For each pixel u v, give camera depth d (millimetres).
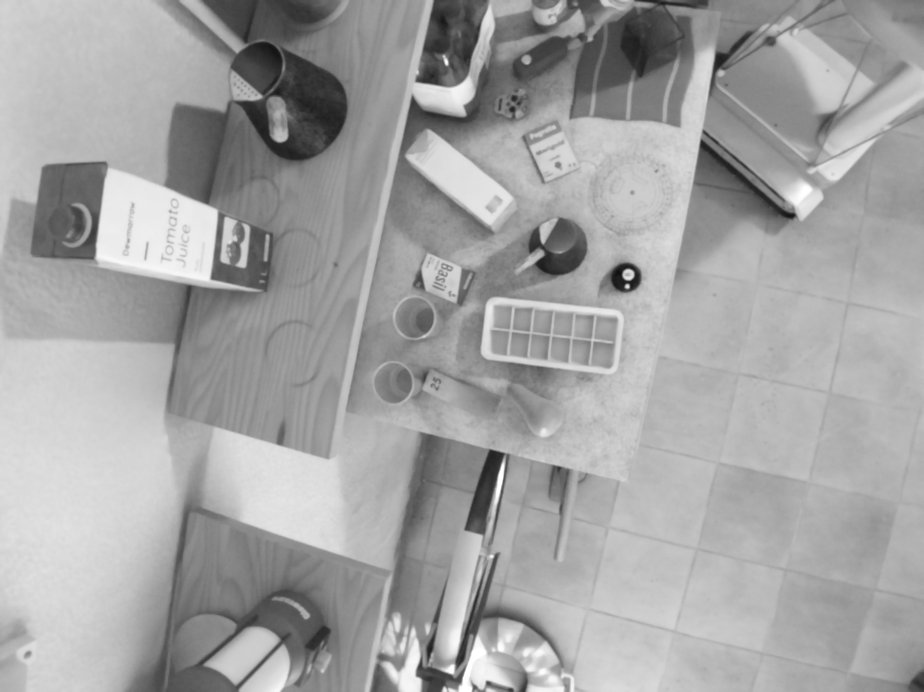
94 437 483
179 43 474
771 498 1674
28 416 408
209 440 672
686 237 1737
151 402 552
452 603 1032
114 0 393
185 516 648
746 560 1689
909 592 1577
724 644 1698
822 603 1635
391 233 1001
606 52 920
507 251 956
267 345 545
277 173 545
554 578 1815
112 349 485
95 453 487
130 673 585
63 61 365
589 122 928
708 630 1708
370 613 583
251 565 614
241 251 489
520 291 951
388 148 520
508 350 927
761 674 1670
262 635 511
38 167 370
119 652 560
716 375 1715
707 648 1708
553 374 938
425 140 914
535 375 944
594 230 926
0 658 391
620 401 914
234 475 746
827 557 1634
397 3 520
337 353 529
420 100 917
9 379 384
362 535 1437
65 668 482
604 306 921
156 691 639
